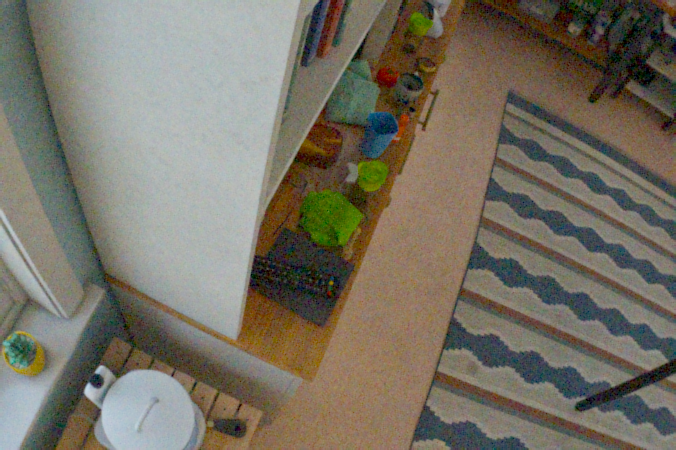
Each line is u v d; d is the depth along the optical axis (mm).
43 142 609
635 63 2913
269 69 400
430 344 1918
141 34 415
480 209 2281
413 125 1325
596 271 2269
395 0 1204
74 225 794
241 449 1024
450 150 2407
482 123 2550
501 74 2786
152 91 471
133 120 520
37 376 806
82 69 481
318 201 1114
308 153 1157
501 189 2361
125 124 531
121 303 1083
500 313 2044
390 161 1250
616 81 3096
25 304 862
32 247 653
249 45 387
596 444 1846
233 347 1001
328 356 1808
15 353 738
